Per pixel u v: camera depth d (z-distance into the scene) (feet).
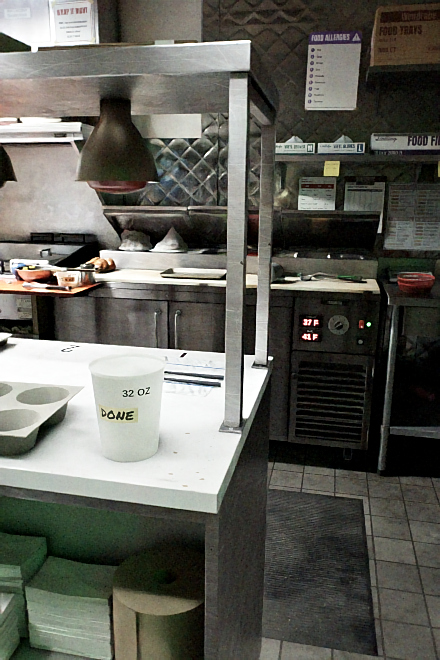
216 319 8.794
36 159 11.362
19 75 2.801
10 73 2.809
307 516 7.714
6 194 11.685
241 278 2.819
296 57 9.866
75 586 3.338
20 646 3.420
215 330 8.840
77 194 11.354
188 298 8.730
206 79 2.767
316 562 6.741
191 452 2.749
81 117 9.603
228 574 2.843
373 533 7.359
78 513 3.632
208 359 4.321
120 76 2.719
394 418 8.967
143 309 9.023
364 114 9.842
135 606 2.874
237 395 2.973
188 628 2.888
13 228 11.834
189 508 2.419
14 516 3.753
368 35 9.537
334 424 8.825
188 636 2.900
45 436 2.911
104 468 2.577
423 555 6.914
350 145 9.321
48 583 3.349
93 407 3.317
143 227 10.588
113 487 2.479
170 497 2.427
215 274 9.489
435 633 5.670
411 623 5.802
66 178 11.325
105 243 11.464
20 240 11.867
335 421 9.054
